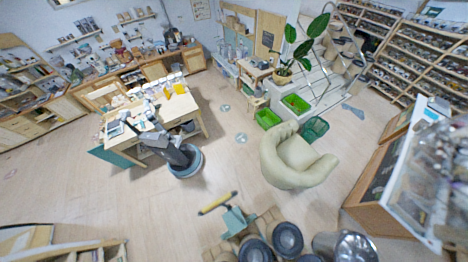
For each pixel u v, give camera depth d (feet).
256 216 5.281
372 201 4.160
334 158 5.135
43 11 5.969
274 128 5.765
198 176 7.017
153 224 5.654
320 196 6.152
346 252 3.327
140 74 10.634
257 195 6.352
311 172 4.530
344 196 6.056
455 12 5.574
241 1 7.873
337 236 3.949
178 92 6.681
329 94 9.630
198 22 11.484
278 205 6.034
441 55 6.487
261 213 5.869
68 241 4.942
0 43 5.760
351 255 3.232
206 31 12.419
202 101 10.617
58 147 8.339
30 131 8.145
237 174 7.021
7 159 7.691
